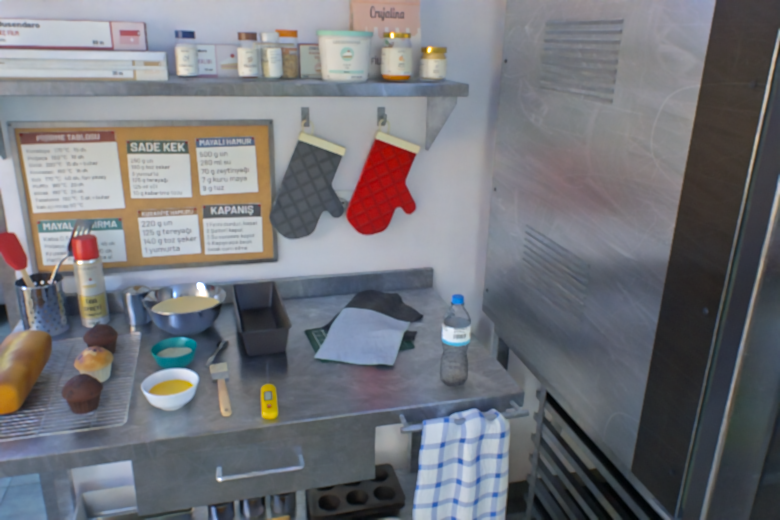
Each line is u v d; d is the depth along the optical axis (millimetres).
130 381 1359
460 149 1823
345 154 1739
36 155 1528
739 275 909
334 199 1729
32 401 1243
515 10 1572
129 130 1567
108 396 1301
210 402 1289
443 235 1899
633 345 1173
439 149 1806
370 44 1451
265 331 1449
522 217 1599
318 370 1423
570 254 1369
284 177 1675
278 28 1588
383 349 1517
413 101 1741
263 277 1792
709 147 956
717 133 939
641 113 1112
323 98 1674
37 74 1282
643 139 1111
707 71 952
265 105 1641
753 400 950
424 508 1308
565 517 1698
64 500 1777
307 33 1610
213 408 1268
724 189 932
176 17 1520
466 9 1697
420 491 1292
